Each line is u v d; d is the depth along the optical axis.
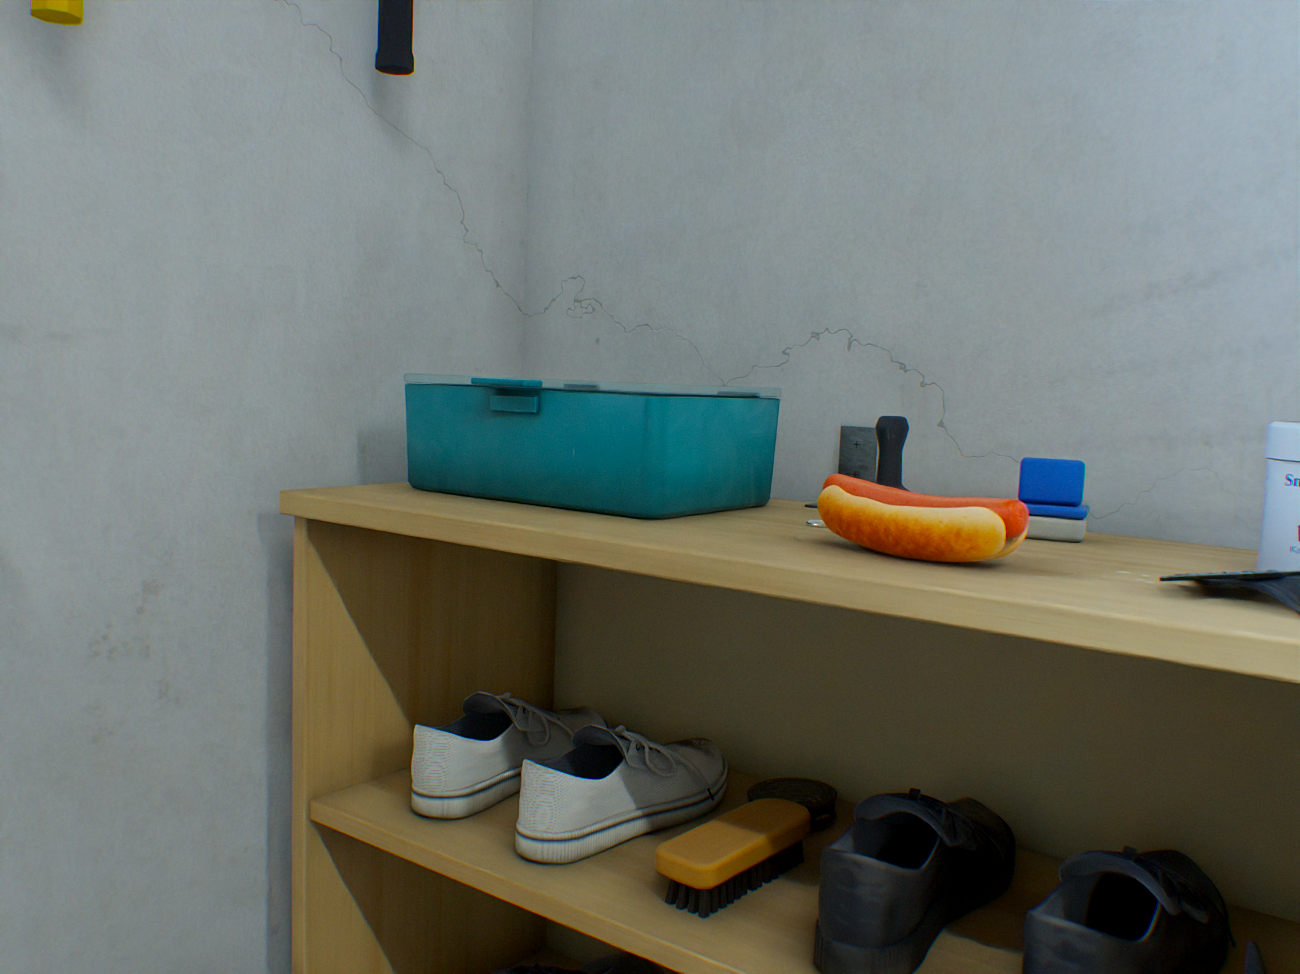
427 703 0.946
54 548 0.753
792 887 0.739
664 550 0.630
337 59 0.899
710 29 0.957
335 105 0.902
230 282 0.841
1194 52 0.737
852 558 0.616
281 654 0.908
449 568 0.953
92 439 0.767
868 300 0.885
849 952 0.609
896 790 0.872
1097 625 0.493
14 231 0.713
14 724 0.741
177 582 0.828
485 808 0.848
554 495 0.786
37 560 0.744
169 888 0.844
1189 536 0.756
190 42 0.797
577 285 1.058
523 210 1.087
